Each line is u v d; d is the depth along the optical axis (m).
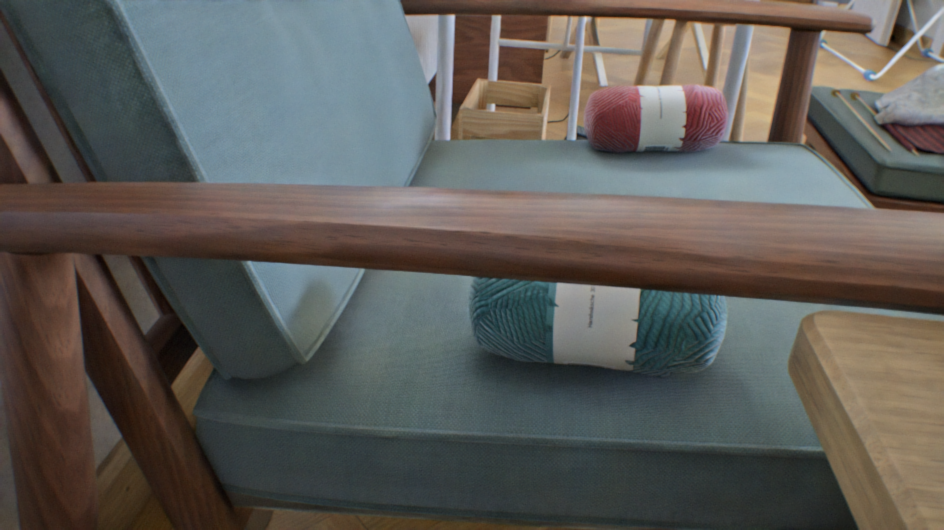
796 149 0.783
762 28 4.200
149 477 0.425
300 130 0.442
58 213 0.283
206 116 0.359
